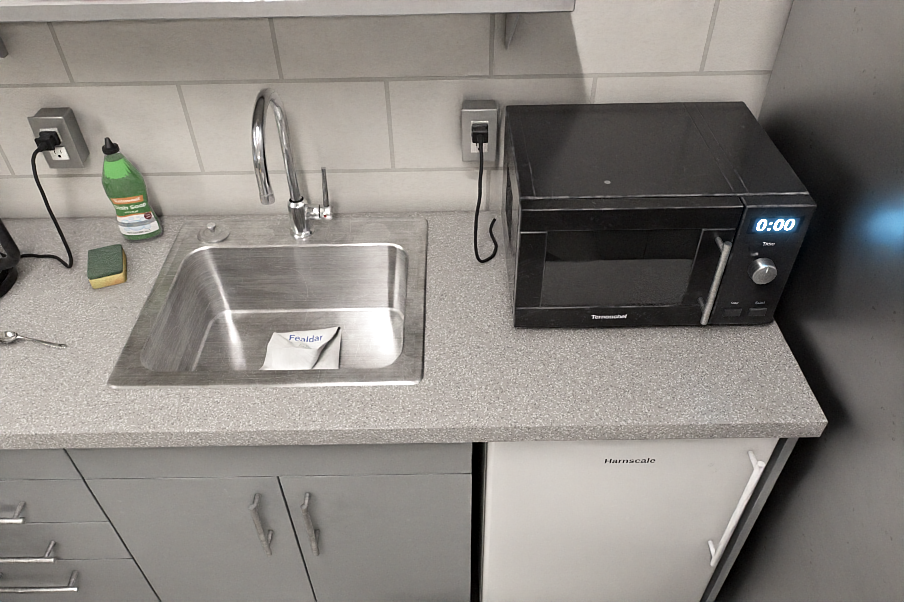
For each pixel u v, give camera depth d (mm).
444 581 1516
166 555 1434
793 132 1242
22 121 1400
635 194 1098
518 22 1276
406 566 1471
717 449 1195
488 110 1334
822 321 1155
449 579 1510
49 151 1382
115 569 1472
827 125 1130
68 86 1352
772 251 1131
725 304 1207
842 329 1096
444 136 1428
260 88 1357
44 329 1280
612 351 1215
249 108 1385
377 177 1492
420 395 1146
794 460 1258
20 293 1358
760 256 1137
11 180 1491
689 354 1207
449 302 1318
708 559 1448
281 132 1326
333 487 1275
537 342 1234
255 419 1114
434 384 1164
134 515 1333
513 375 1176
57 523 1350
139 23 1272
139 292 1354
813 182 1176
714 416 1104
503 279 1366
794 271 1246
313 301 1547
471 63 1326
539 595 1550
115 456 1208
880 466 1004
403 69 1333
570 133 1249
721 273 1104
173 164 1468
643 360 1198
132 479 1254
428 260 1415
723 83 1356
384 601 1577
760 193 1096
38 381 1183
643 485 1266
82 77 1340
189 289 1443
